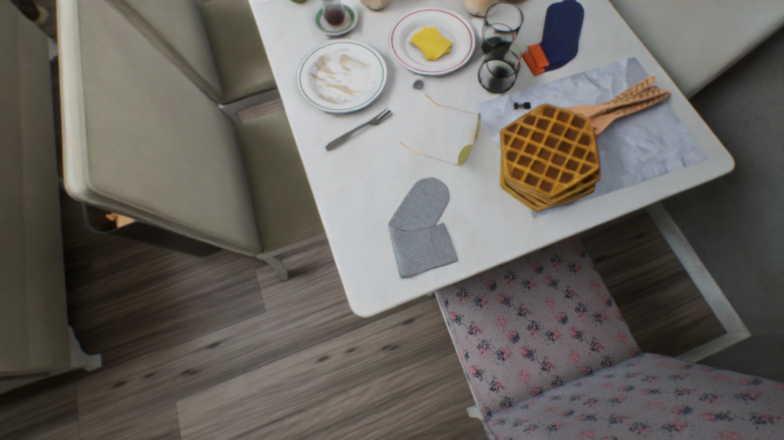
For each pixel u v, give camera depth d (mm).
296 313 1382
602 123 736
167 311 1386
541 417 750
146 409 1272
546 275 963
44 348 1140
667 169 743
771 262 1129
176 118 793
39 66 1567
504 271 970
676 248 1441
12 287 1105
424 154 758
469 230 700
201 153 841
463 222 706
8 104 1332
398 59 816
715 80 1099
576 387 832
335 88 810
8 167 1238
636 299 1396
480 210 714
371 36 867
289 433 1246
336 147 764
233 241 857
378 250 687
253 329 1363
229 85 1186
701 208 1293
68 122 544
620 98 753
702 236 1328
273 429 1250
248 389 1293
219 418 1262
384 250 687
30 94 1459
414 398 1282
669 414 603
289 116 791
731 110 1086
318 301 1397
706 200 1264
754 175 1088
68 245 1477
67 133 540
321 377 1306
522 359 893
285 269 1379
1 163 1214
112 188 547
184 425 1255
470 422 1255
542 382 878
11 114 1331
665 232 1466
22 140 1343
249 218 982
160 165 675
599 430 628
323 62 830
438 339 1349
